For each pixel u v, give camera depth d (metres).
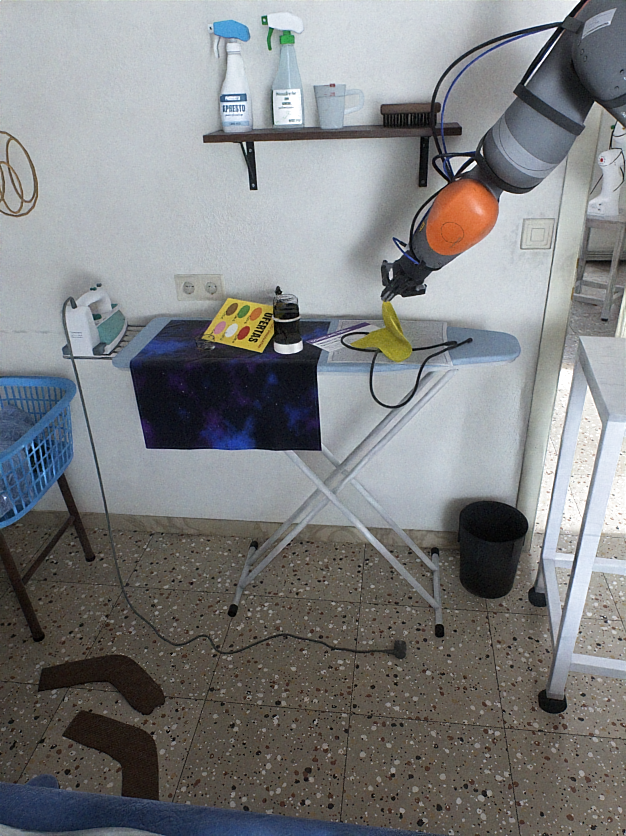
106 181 1.755
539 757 1.532
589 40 0.920
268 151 1.660
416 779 1.495
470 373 1.892
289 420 1.583
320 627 1.919
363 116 1.589
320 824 0.922
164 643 1.887
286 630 1.914
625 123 0.986
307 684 1.741
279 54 1.547
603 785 1.466
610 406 1.225
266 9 1.504
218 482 2.220
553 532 1.804
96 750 1.592
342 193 1.687
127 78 1.619
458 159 1.609
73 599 2.064
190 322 1.809
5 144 1.742
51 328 2.006
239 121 1.535
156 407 1.618
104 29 1.571
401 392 1.953
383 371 1.498
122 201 1.776
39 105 1.679
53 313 1.979
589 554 1.362
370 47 1.514
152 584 2.111
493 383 1.898
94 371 2.063
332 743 1.584
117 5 1.541
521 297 1.760
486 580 1.954
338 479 2.145
